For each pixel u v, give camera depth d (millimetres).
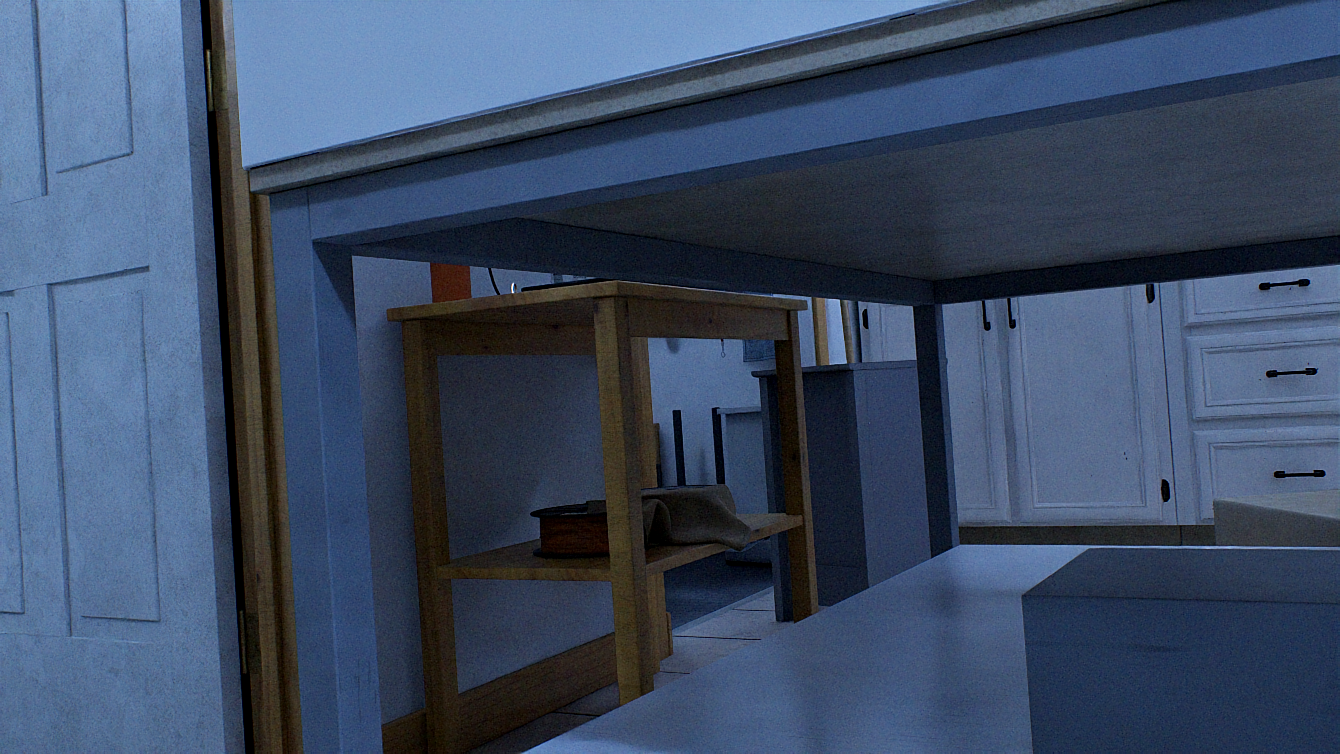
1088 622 961
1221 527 2487
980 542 3624
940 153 970
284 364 937
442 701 1804
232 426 2177
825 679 1294
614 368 1650
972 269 2053
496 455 2066
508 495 2088
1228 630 908
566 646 2213
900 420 2739
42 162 1885
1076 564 1122
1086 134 932
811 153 707
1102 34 617
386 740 1756
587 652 2245
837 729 1103
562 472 2242
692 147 744
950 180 1107
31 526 1908
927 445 2244
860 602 1733
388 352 1842
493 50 804
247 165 932
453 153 845
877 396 2686
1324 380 3106
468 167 838
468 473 1994
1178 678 927
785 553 2833
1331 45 564
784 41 695
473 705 1938
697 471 4678
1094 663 959
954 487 2255
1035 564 1967
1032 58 636
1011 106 642
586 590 2286
